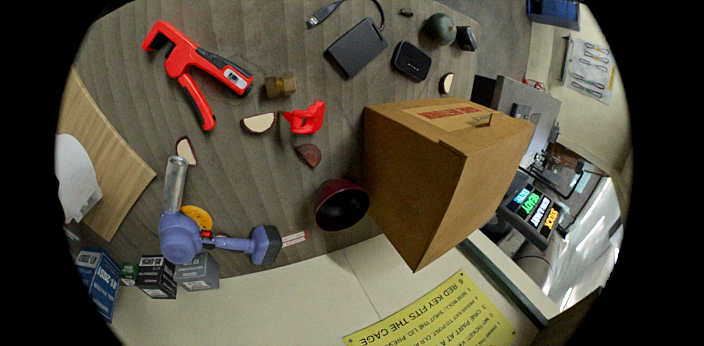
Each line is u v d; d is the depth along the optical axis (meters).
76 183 0.104
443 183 0.209
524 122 0.265
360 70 0.309
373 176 0.388
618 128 0.790
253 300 0.397
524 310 0.273
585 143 1.446
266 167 0.329
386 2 0.256
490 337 0.259
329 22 0.246
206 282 0.313
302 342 0.314
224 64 0.200
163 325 0.243
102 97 0.130
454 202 0.209
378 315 0.382
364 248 0.575
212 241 0.277
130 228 0.240
